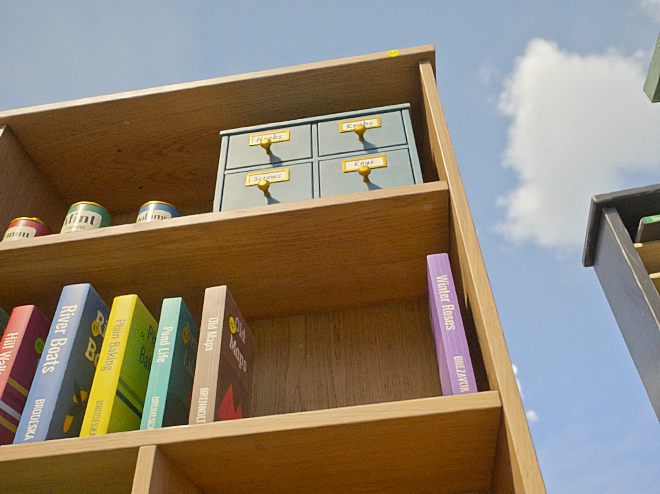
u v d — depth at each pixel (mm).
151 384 702
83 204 930
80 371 766
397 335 959
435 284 731
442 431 630
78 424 746
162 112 1057
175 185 1191
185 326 787
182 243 855
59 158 1124
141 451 615
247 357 829
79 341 772
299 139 941
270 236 854
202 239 851
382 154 889
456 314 699
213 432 617
